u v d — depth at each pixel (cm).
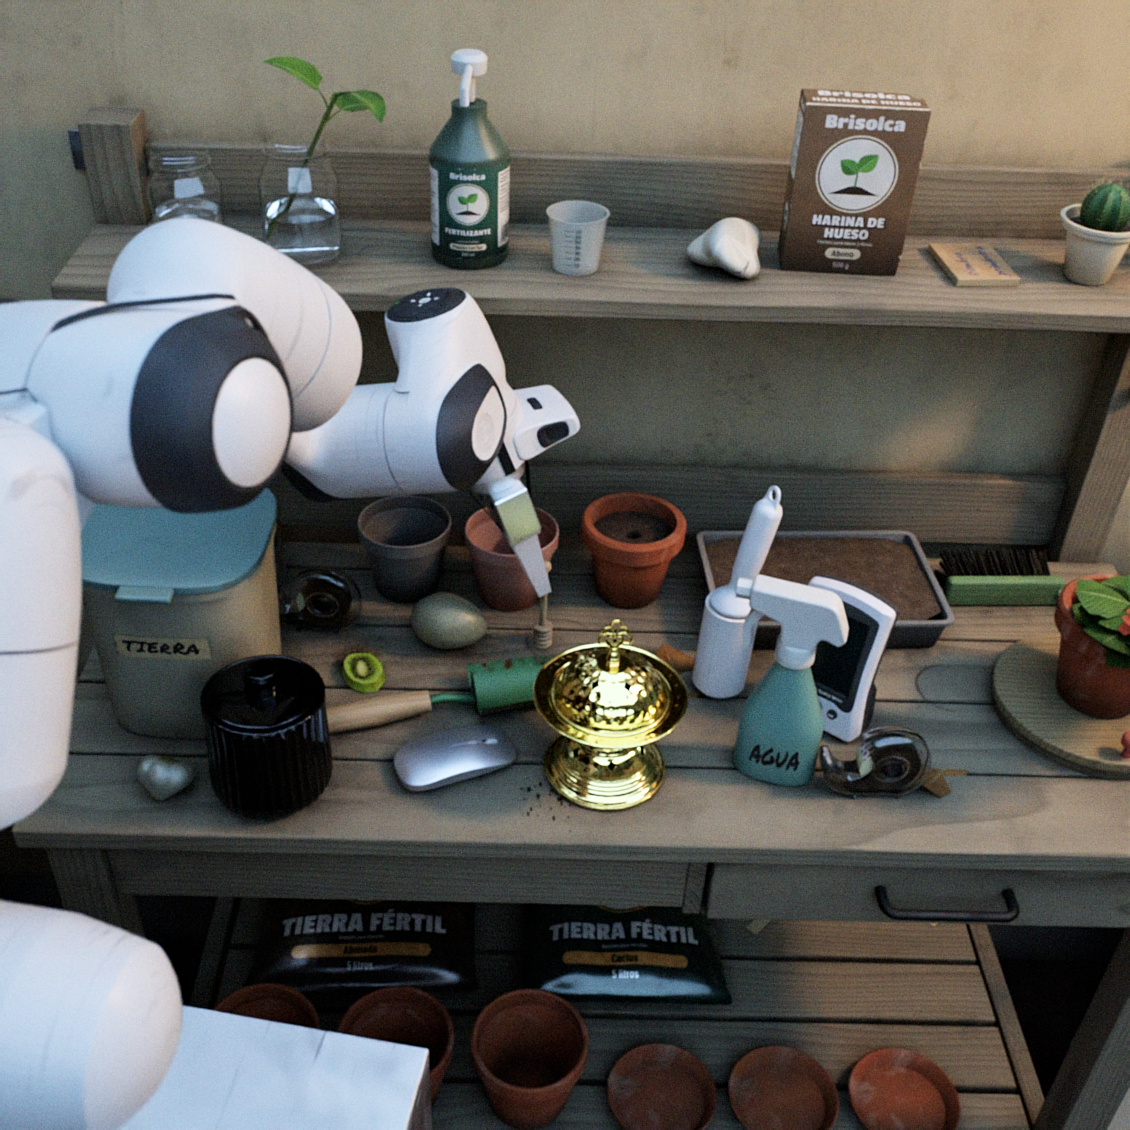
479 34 124.0
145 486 66.2
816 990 171.3
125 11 122.9
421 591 141.8
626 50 124.9
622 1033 165.3
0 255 137.7
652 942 167.9
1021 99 127.6
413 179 128.5
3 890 200.2
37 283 139.6
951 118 128.7
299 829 116.0
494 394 108.2
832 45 124.6
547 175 128.2
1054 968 208.6
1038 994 204.5
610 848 116.1
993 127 129.2
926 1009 169.5
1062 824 119.3
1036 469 153.5
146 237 75.0
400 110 128.4
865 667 122.4
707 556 148.7
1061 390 147.1
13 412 65.2
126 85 127.0
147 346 65.7
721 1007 168.8
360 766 122.5
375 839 115.5
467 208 117.7
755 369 145.6
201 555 115.4
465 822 117.3
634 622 141.2
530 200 129.8
